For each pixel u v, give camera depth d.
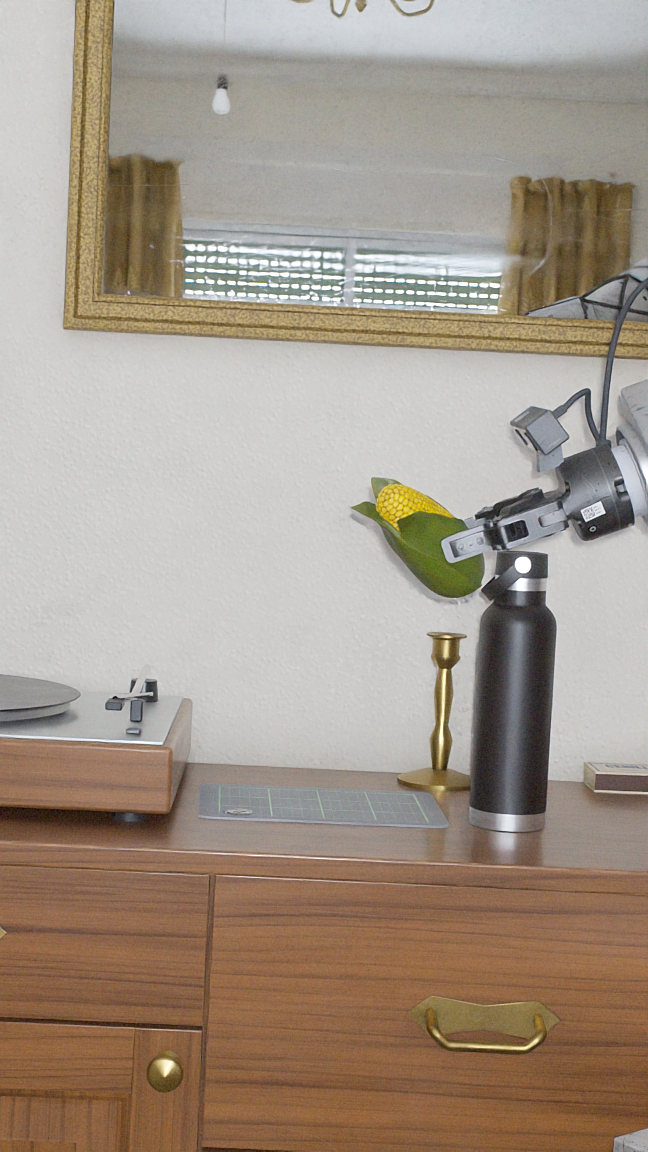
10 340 2.091
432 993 1.694
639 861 1.716
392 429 2.103
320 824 1.808
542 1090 1.701
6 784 1.748
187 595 2.114
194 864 1.670
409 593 2.117
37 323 2.090
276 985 1.692
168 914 1.686
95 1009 1.691
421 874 1.673
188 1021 1.693
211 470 2.104
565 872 1.674
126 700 1.816
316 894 1.686
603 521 1.622
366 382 2.099
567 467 1.626
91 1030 1.693
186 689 2.121
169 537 2.109
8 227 2.082
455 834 1.793
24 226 2.082
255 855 1.670
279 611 2.116
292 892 1.686
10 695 1.893
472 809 1.841
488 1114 1.702
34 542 2.107
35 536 2.107
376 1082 1.699
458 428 2.104
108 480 2.103
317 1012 1.694
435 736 2.049
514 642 1.804
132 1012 1.692
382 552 2.113
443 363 2.099
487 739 1.821
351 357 2.097
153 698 2.016
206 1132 1.700
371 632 2.119
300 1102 1.699
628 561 2.117
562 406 1.654
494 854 1.713
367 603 2.117
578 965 1.694
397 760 2.130
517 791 1.814
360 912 1.688
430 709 2.126
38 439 2.099
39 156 2.077
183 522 2.108
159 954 1.688
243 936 1.688
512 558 1.813
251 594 2.114
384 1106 1.701
